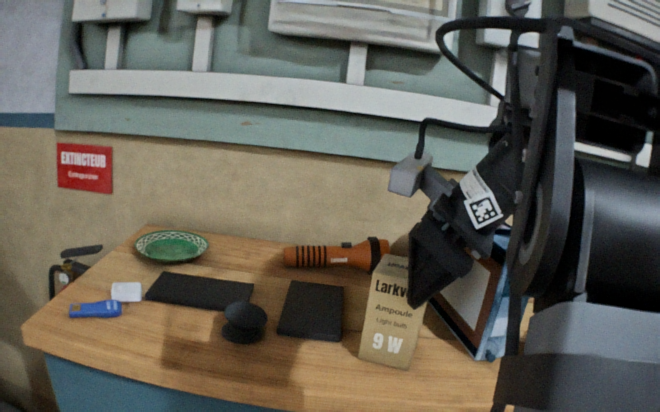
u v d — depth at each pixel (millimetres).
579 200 153
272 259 765
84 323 489
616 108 213
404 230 836
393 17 657
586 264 142
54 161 837
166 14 722
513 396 161
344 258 733
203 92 733
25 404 1078
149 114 778
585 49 186
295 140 779
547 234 149
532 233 188
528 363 157
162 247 740
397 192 426
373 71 737
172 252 726
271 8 665
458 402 440
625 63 184
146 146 817
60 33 736
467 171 777
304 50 733
